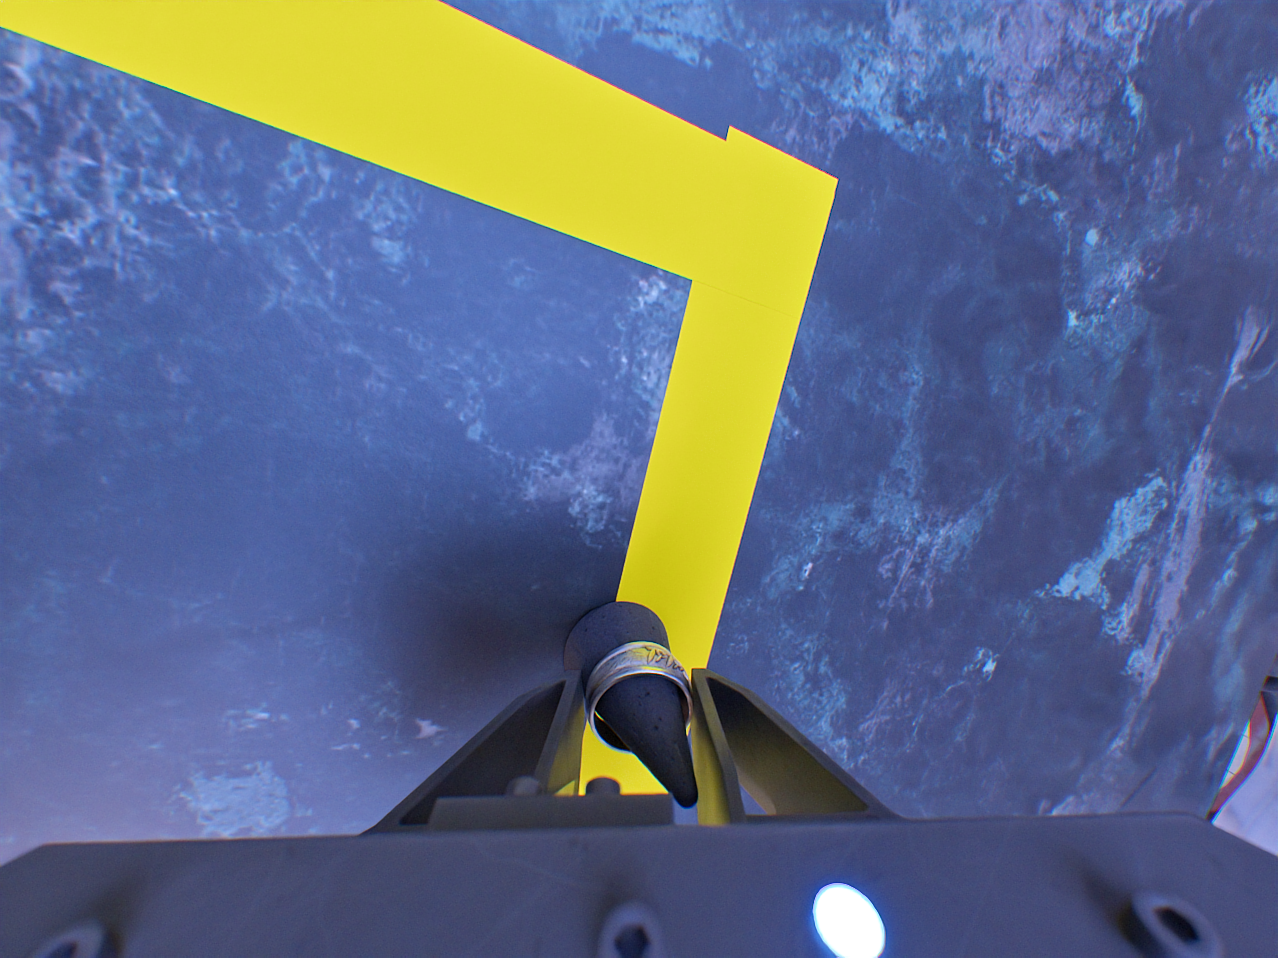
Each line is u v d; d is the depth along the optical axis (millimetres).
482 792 89
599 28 98
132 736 97
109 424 86
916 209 128
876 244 127
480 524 110
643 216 107
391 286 95
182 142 82
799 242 120
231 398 91
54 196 79
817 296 124
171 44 79
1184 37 145
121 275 83
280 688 104
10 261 79
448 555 109
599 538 119
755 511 131
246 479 94
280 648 102
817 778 84
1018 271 143
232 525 95
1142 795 228
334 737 109
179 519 92
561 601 119
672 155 106
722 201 112
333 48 85
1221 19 148
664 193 107
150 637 95
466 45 91
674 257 111
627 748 105
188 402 89
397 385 99
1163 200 155
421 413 101
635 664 101
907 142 124
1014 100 131
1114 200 149
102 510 88
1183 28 144
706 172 109
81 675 92
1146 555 191
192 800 103
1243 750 795
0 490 84
